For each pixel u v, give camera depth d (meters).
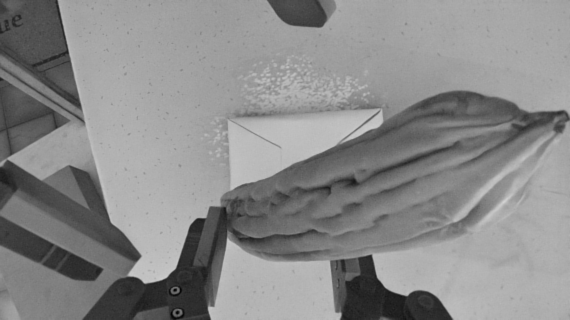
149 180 0.275
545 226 0.263
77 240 0.092
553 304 0.252
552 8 0.299
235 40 0.297
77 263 0.098
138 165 0.278
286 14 0.132
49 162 1.053
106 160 0.279
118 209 0.271
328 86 0.288
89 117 0.286
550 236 0.261
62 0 0.308
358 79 0.289
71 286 0.884
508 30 0.295
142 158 0.279
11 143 1.225
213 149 0.279
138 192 0.273
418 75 0.288
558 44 0.292
